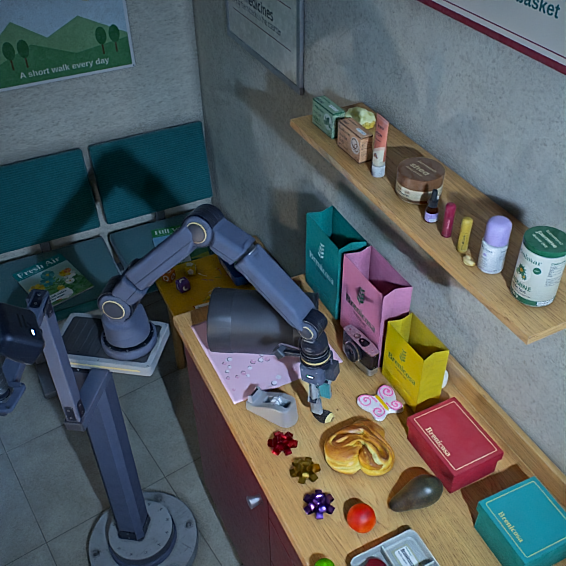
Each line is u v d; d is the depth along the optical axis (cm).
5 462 255.4
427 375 152.4
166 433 265.3
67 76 253.0
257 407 156.7
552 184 118.4
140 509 212.5
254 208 264.9
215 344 165.5
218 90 262.1
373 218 180.4
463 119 134.9
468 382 158.8
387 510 139.5
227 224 136.2
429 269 162.8
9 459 256.4
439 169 131.6
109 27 249.7
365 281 160.1
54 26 240.8
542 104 115.1
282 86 207.8
